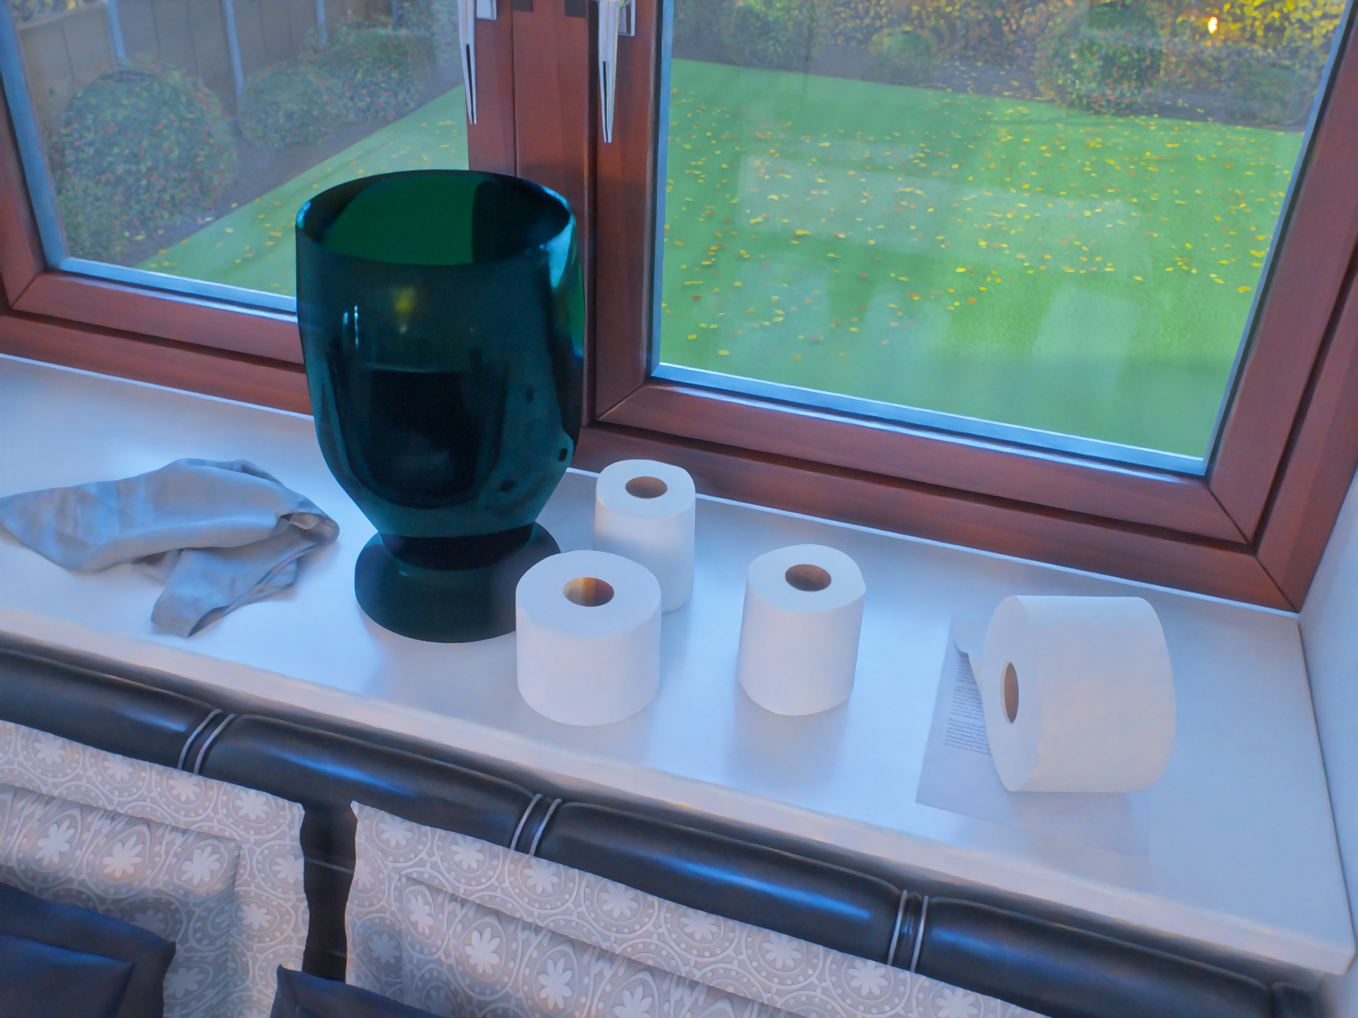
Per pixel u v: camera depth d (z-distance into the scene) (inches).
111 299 54.86
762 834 39.43
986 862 35.40
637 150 44.27
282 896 38.46
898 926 35.89
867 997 33.56
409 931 37.12
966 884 37.96
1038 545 47.08
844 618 38.46
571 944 35.76
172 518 46.06
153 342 55.13
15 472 49.69
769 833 39.32
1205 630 44.45
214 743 40.85
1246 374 42.03
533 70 43.41
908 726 39.66
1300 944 33.57
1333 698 39.75
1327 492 42.77
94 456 50.93
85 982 34.89
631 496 42.75
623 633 37.50
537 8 42.26
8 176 53.07
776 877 36.93
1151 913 34.55
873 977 33.47
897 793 37.22
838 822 36.32
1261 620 45.08
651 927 35.25
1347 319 39.71
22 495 46.98
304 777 39.62
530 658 38.55
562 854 37.66
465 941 35.90
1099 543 46.29
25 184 53.82
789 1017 34.15
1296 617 45.89
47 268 55.86
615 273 47.00
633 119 43.73
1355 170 37.91
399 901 37.63
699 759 38.04
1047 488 46.30
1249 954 36.09
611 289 47.39
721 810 37.44
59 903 36.31
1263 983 36.50
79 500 47.03
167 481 47.25
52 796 39.34
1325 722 40.07
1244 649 43.64
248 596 43.50
